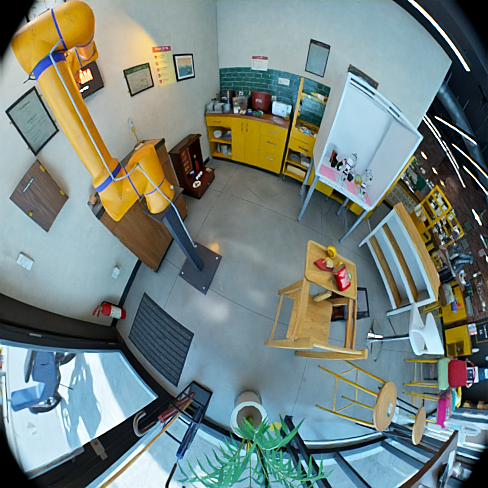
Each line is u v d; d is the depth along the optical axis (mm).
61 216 312
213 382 949
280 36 827
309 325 745
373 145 923
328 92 1178
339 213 1900
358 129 928
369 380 811
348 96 748
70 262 431
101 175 259
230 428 731
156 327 1112
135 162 378
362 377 855
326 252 733
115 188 334
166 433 381
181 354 1031
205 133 1980
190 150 1782
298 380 965
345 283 558
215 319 1236
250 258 1547
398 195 1971
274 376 998
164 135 1198
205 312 1258
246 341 1156
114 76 330
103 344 616
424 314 985
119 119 580
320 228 1795
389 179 745
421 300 598
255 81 1500
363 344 1044
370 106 665
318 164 1099
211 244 1604
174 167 1580
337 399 800
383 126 697
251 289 1392
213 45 1025
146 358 936
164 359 977
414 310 546
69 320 369
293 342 543
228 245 1608
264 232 1710
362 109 746
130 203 439
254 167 2309
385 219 1108
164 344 1046
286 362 1059
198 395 860
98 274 759
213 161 2431
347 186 1135
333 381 909
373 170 1021
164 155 971
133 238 885
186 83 1083
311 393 883
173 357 1004
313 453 502
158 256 1298
